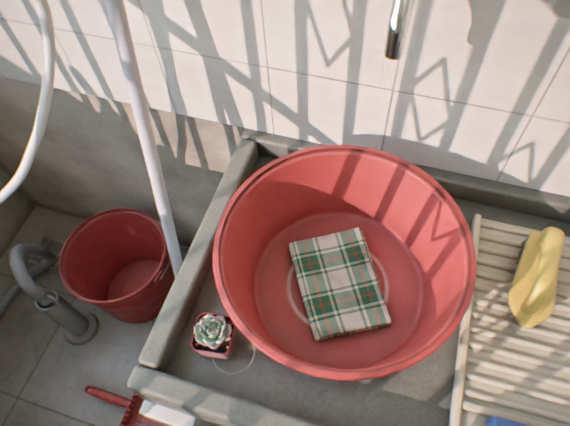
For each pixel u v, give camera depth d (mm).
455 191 848
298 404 695
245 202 736
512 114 700
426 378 706
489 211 848
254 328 642
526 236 804
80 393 1296
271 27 702
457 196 858
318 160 771
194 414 699
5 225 1516
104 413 1267
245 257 762
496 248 797
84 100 1018
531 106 678
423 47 653
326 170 787
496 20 590
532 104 675
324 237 815
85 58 890
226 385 713
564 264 773
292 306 771
